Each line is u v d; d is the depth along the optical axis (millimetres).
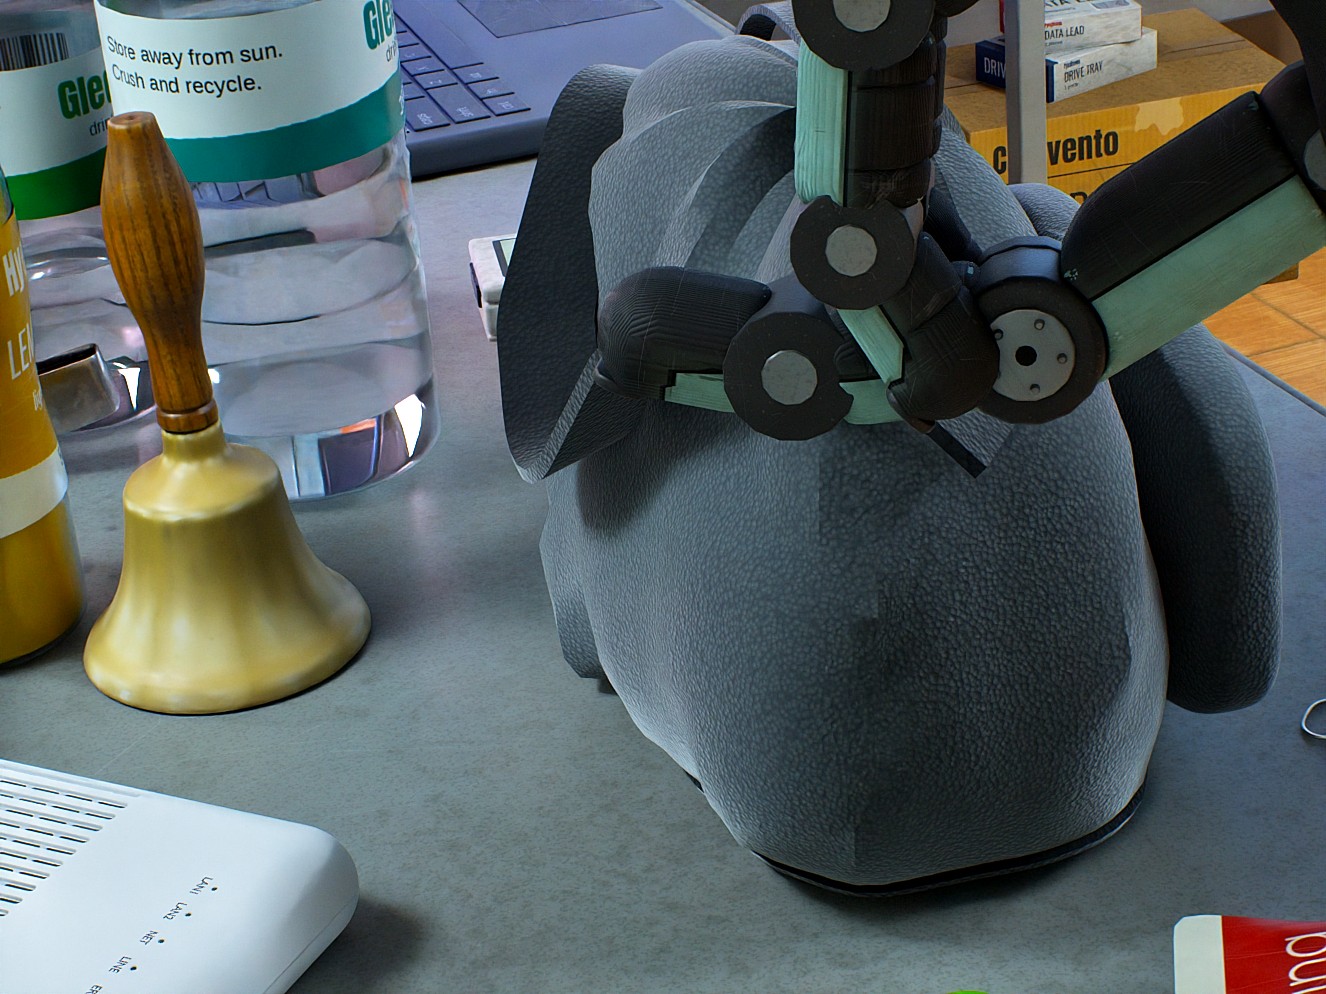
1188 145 463
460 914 666
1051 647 611
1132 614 614
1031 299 467
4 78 867
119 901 629
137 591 768
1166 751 706
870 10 441
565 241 726
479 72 1193
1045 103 2480
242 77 801
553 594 742
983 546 604
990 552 605
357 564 832
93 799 671
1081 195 2743
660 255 675
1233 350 922
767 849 645
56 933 620
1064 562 608
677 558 639
